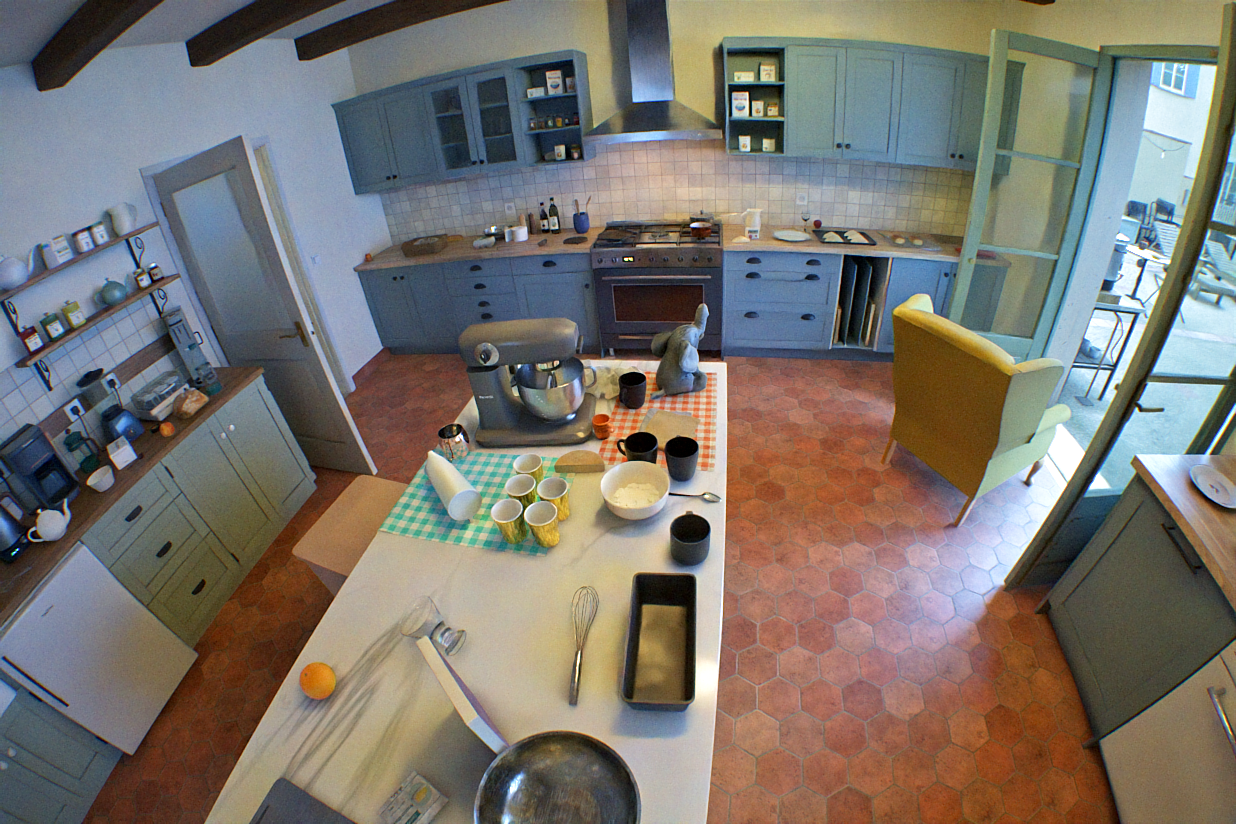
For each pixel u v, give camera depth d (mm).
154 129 1740
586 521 1186
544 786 667
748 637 1778
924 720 1372
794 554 2091
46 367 1306
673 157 3294
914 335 1859
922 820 1092
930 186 3015
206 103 2014
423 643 672
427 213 3851
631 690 810
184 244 2026
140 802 1087
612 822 608
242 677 1645
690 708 777
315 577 2136
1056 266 2105
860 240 2958
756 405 3078
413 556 1118
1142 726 871
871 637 1692
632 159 3352
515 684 838
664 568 1049
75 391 1536
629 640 835
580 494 1267
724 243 3067
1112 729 996
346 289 3545
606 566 1066
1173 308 928
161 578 1587
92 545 1279
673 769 687
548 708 795
